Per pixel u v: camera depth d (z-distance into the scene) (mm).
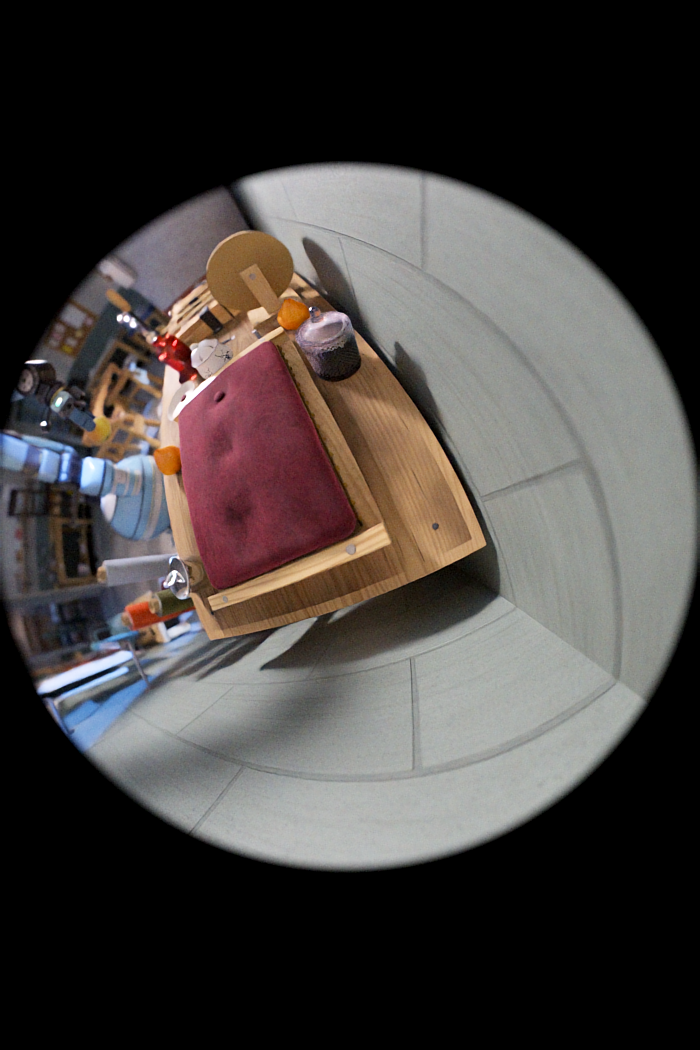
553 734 57
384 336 275
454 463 317
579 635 105
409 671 250
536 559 172
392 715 174
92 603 2444
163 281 409
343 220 97
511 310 66
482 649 214
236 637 839
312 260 258
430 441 299
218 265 198
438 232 54
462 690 165
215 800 66
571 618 118
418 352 217
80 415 204
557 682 95
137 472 732
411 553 300
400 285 139
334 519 260
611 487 61
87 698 231
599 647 77
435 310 130
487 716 113
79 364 1202
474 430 206
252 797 78
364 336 361
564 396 71
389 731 150
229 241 156
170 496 428
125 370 1192
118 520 702
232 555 291
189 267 421
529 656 150
